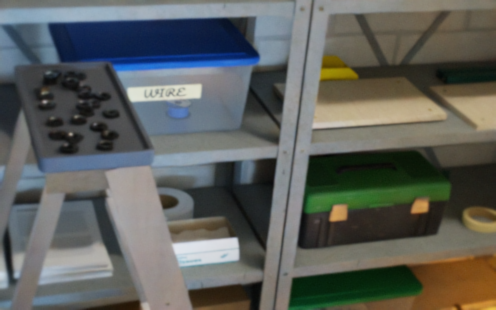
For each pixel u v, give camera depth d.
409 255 2.450
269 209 2.600
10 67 2.331
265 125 2.239
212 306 2.413
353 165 2.463
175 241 2.357
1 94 2.284
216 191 2.667
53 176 1.412
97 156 1.400
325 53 2.577
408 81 2.494
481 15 2.665
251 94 2.397
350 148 2.212
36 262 1.484
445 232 2.561
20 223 2.357
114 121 1.526
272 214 2.240
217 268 2.326
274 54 2.532
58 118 1.504
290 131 2.132
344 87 2.425
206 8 1.918
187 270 2.308
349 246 2.461
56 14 1.831
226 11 1.935
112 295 2.229
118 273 2.275
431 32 2.637
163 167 2.616
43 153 1.407
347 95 2.380
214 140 2.148
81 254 2.255
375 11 2.039
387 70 2.615
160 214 1.493
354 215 2.413
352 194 2.378
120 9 1.865
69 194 2.571
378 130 2.262
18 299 1.508
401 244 2.489
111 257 2.334
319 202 2.357
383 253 2.443
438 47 2.678
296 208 2.252
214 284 2.304
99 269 2.239
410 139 2.251
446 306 2.902
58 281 2.225
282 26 2.497
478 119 2.327
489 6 2.120
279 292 2.376
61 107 1.558
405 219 2.474
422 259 2.470
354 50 2.600
